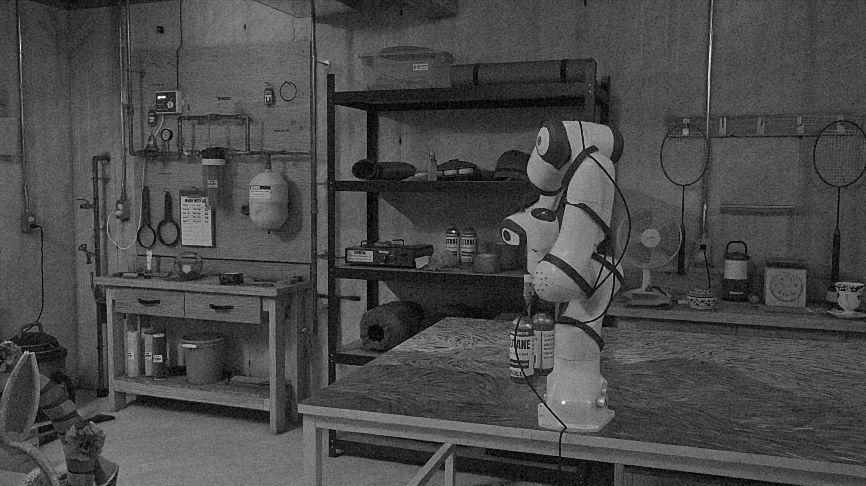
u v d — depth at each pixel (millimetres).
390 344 3499
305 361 4115
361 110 3891
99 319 4472
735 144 3287
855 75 3110
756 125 3236
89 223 4568
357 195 3934
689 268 3390
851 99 3121
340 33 3901
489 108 3656
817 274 3213
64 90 4509
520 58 3586
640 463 1669
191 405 4354
